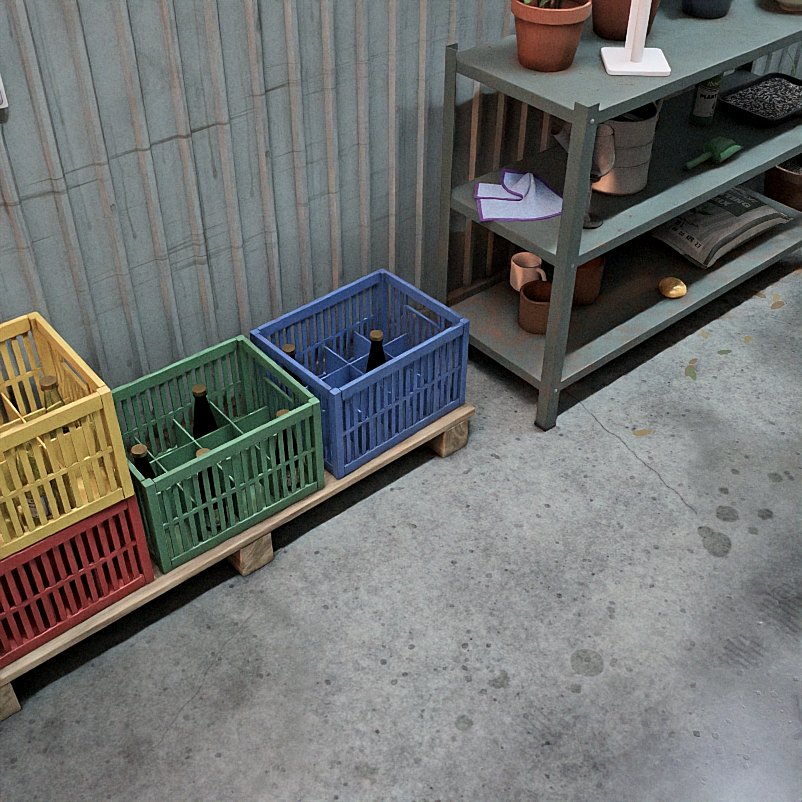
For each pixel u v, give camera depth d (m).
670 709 1.923
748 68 3.075
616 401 2.632
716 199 2.986
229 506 2.050
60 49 1.736
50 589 1.831
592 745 1.863
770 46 2.337
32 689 1.941
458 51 2.365
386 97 2.287
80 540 1.823
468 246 2.743
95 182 1.907
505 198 2.431
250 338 2.254
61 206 1.875
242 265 2.236
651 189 2.484
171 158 1.992
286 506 2.166
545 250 2.262
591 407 2.612
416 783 1.800
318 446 2.132
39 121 1.769
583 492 2.372
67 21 1.716
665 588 2.151
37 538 1.747
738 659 2.013
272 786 1.793
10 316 1.929
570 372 2.498
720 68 2.243
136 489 1.933
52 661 1.991
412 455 2.464
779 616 2.097
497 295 2.759
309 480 2.177
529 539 2.255
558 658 2.010
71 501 1.779
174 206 2.053
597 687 1.959
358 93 2.225
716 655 2.020
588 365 2.522
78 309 2.023
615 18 2.288
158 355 2.221
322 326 2.527
